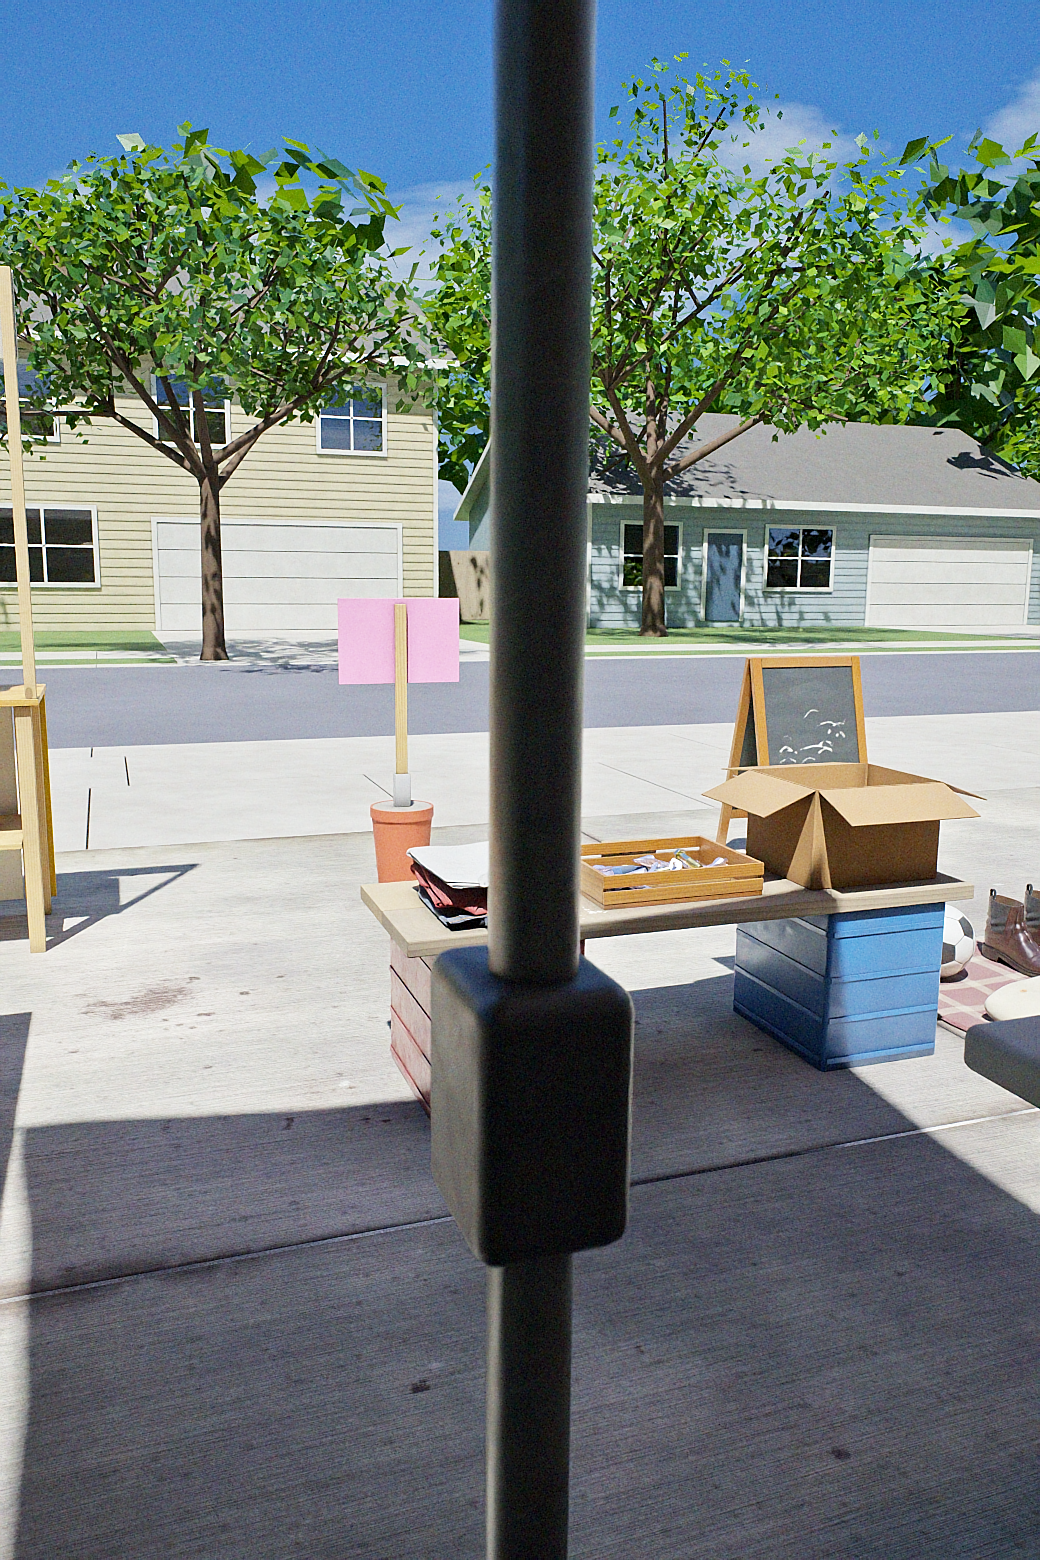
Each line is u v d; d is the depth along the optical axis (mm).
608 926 2436
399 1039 2683
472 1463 1508
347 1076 2668
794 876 2753
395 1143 2355
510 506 450
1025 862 4760
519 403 442
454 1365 1695
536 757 463
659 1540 1390
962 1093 2610
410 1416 1591
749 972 3001
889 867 2754
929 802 2672
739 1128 2434
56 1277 1897
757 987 2967
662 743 8083
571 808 473
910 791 2705
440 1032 512
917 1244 2015
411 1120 2455
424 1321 1794
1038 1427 1582
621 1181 491
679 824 5431
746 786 2824
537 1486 520
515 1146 469
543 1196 477
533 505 447
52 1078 2642
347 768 6914
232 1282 1888
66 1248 1979
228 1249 1980
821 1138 2394
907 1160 2306
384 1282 1892
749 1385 1659
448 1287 1880
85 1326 1775
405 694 4102
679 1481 1481
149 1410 1598
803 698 4579
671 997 3190
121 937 3669
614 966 3440
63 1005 3088
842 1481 1484
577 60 424
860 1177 2239
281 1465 1502
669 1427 1575
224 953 3524
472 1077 469
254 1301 1839
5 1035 2885
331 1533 1396
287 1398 1624
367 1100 2547
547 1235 481
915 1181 2226
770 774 2946
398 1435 1556
